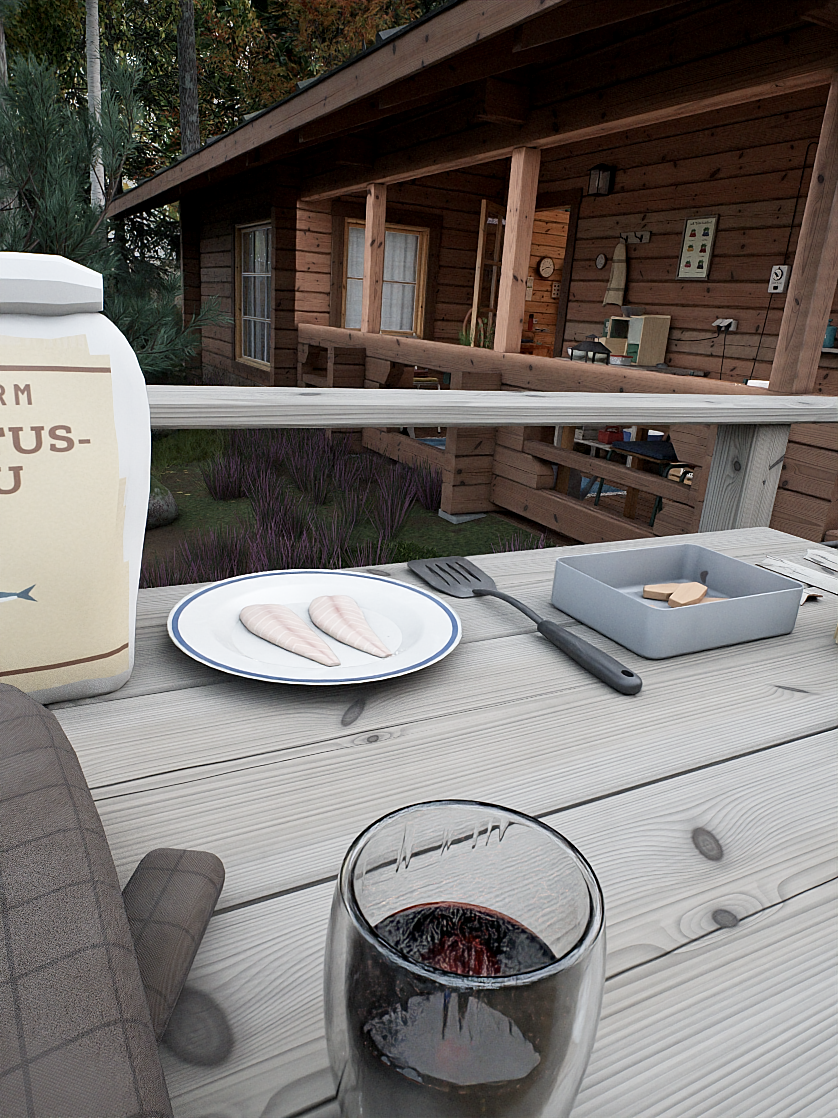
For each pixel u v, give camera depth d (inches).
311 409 32.11
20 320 19.94
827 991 13.66
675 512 125.30
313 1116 10.95
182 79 465.29
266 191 285.60
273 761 19.28
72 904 10.49
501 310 162.57
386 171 201.75
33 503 19.31
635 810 18.37
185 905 13.07
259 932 14.05
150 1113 8.21
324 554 146.36
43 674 20.35
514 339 163.40
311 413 32.17
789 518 107.17
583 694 23.89
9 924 10.18
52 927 10.15
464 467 167.36
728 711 23.48
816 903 15.77
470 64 128.28
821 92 179.50
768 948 14.53
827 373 184.39
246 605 27.83
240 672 22.00
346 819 17.31
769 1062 12.25
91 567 20.18
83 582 20.13
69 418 20.05
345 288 275.20
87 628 20.56
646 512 185.32
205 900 13.41
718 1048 12.43
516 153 153.35
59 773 13.03
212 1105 11.00
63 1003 9.18
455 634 25.67
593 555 31.60
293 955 13.61
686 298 219.34
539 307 479.88
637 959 14.06
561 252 475.10
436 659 23.74
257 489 197.99
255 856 15.96
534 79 146.40
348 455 216.04
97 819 12.51
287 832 16.75
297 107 147.27
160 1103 8.44
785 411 46.03
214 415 30.32
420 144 185.76
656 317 226.85
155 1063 8.91
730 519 48.93
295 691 22.81
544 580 34.03
